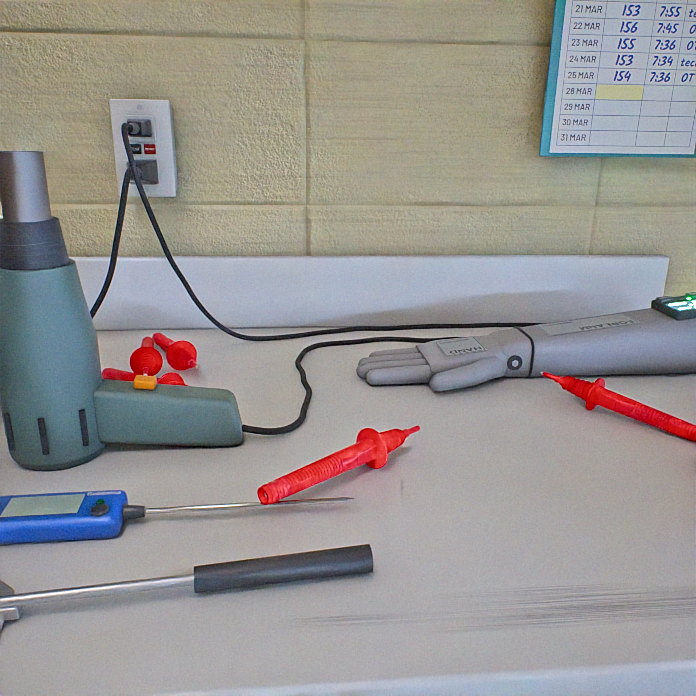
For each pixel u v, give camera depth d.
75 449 0.536
